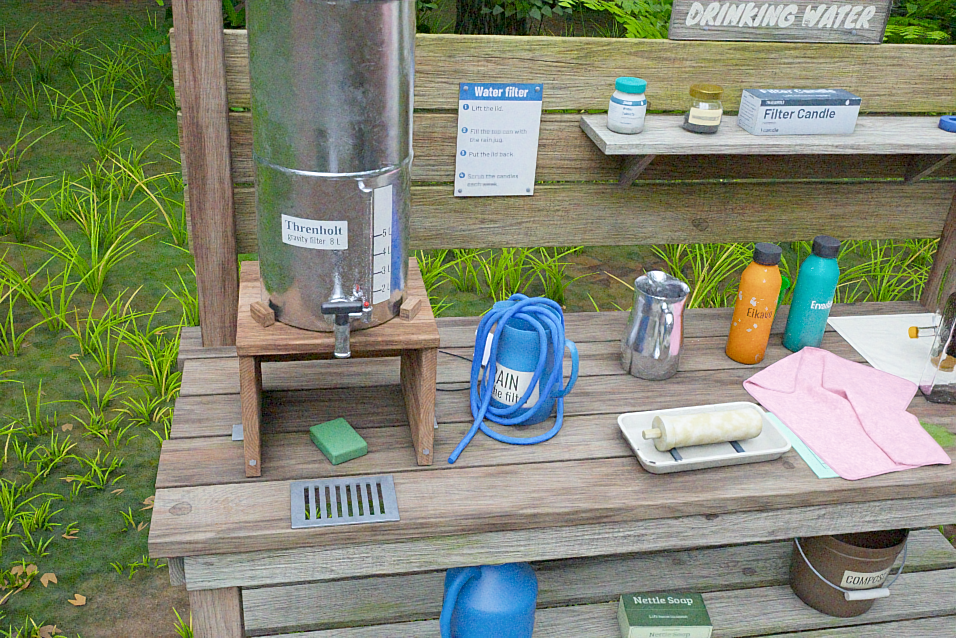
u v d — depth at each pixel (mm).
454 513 1369
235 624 1424
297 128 1191
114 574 2309
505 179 1750
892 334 1933
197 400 1578
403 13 1175
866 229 1959
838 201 1914
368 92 1181
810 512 1504
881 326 1961
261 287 1366
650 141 1609
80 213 4014
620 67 1694
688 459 1468
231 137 1625
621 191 1812
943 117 1791
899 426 1614
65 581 2279
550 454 1508
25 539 2393
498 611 1589
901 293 3743
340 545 1358
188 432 1500
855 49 1761
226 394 1607
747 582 2000
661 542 1475
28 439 2750
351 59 1152
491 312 1530
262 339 1304
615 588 1956
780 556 2072
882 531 1966
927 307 2048
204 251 1639
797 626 1904
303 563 1361
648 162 1692
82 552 2366
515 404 1536
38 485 2575
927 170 1848
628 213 1838
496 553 1421
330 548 1357
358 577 1957
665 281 1734
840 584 1872
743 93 1699
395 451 1490
